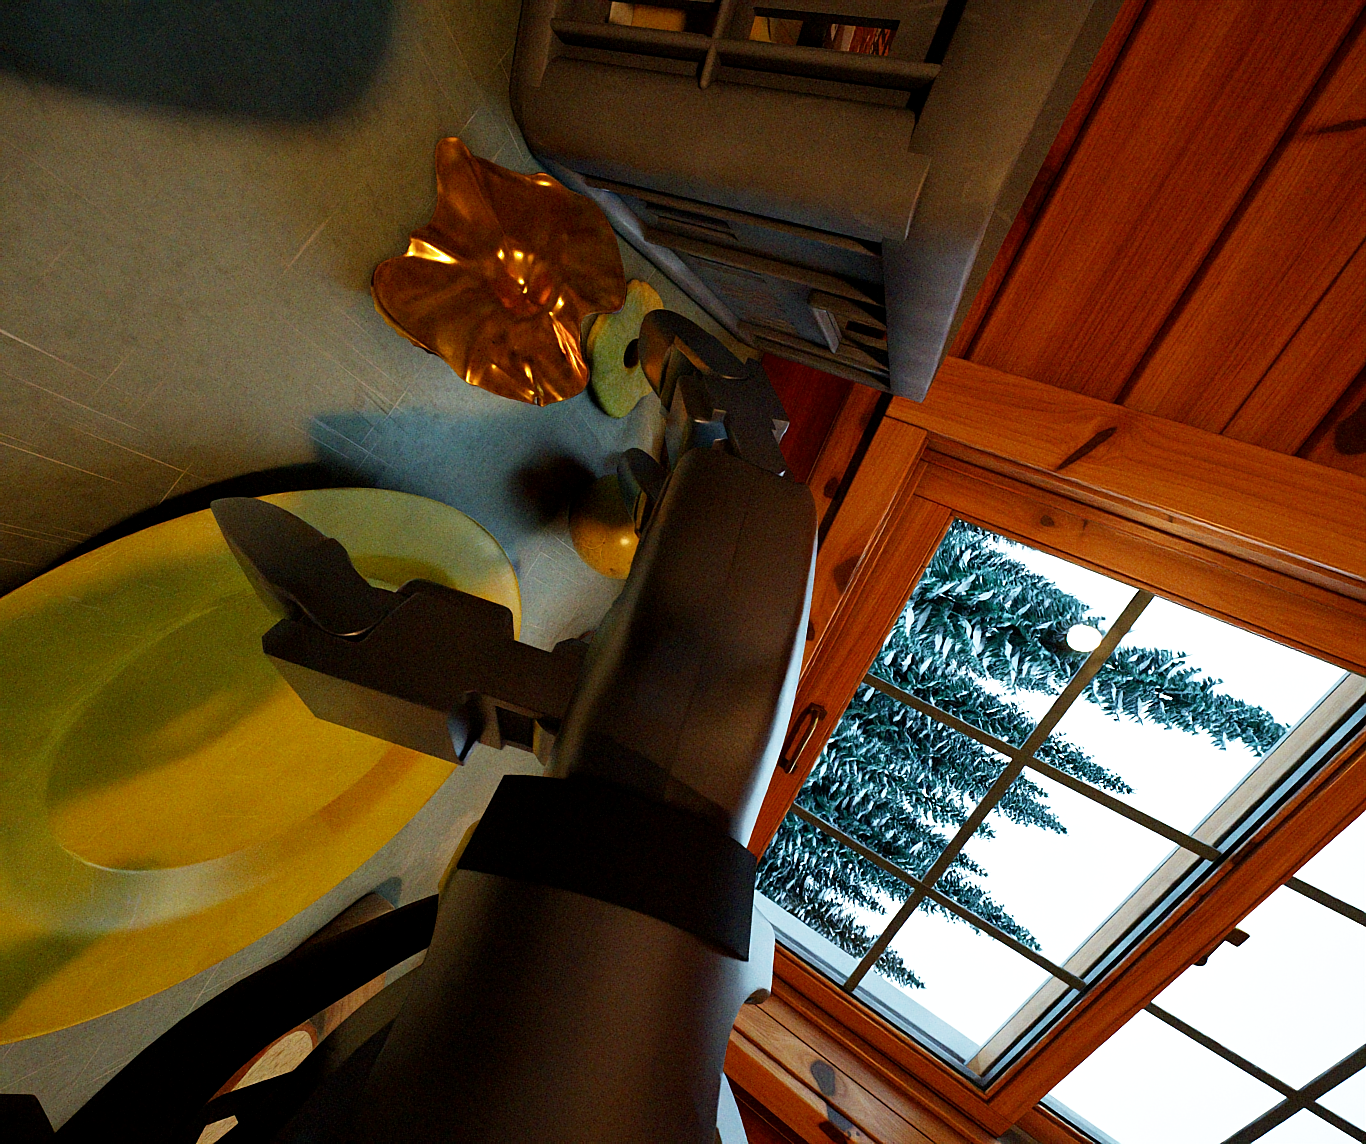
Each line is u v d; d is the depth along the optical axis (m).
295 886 0.221
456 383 0.198
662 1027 0.050
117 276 0.110
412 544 0.193
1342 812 0.465
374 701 0.084
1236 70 0.342
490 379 0.164
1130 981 0.566
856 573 0.508
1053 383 0.415
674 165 0.143
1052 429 0.405
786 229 0.156
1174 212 0.367
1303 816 0.477
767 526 0.089
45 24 0.089
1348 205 0.333
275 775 0.201
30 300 0.101
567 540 0.325
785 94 0.126
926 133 0.114
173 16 0.101
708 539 0.084
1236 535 0.375
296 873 0.219
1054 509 0.512
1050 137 0.312
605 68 0.143
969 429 0.429
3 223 0.094
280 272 0.134
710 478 0.093
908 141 0.116
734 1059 0.679
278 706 0.188
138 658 0.142
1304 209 0.341
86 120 0.097
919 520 0.565
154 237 0.112
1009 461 0.437
